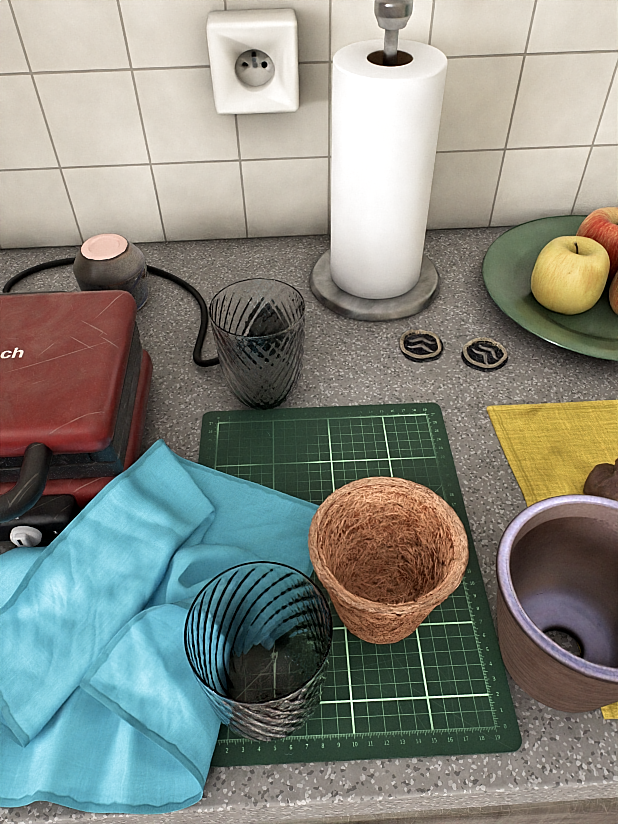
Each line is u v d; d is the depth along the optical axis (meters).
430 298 0.712
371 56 0.586
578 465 0.562
